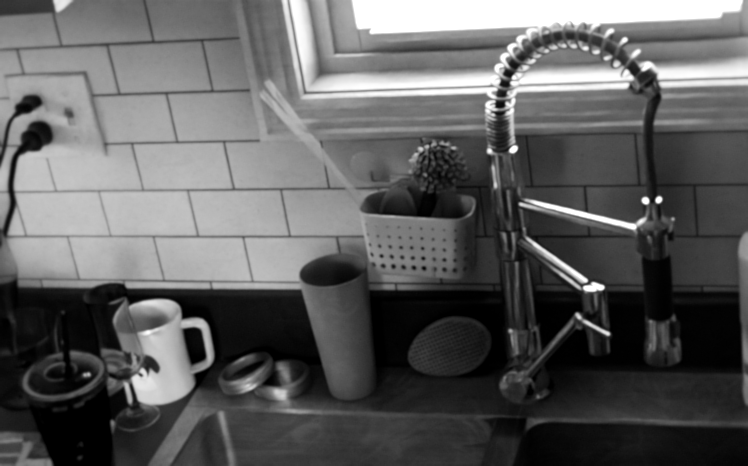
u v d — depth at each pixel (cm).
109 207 188.2
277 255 184.8
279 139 174.5
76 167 186.7
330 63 176.6
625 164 166.2
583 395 172.4
